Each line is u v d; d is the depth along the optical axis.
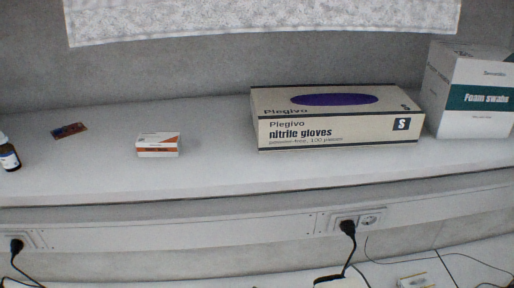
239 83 0.770
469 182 0.997
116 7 0.348
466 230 1.235
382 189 0.979
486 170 1.048
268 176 0.548
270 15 0.378
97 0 0.340
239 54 0.730
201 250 1.084
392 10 0.390
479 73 0.556
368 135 0.595
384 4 0.385
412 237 1.197
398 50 0.766
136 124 0.675
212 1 0.360
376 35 0.739
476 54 0.562
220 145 0.617
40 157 0.583
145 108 0.728
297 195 0.962
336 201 0.942
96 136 0.640
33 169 0.554
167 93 0.761
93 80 0.717
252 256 1.132
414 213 0.997
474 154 0.596
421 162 0.577
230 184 0.533
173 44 0.698
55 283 1.110
